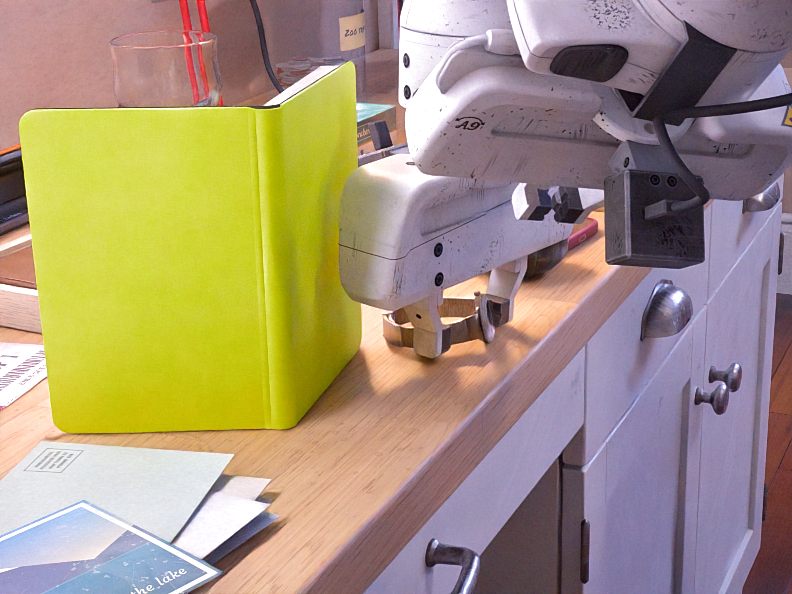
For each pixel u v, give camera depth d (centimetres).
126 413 75.7
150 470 68.7
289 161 71.7
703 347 141.2
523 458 92.7
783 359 279.5
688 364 135.8
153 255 72.5
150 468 68.9
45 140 70.2
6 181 117.5
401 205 75.4
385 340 88.1
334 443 74.2
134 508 64.9
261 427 76.0
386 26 189.9
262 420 75.9
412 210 75.6
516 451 91.2
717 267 142.9
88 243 72.2
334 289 80.7
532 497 109.3
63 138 70.2
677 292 120.3
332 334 81.1
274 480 70.4
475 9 76.2
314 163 75.5
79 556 60.6
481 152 67.9
